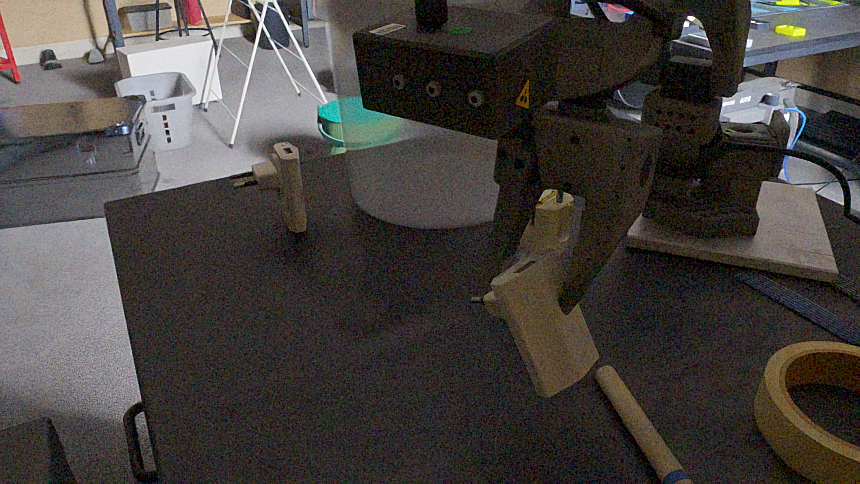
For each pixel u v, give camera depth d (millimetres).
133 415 586
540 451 330
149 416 355
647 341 406
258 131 3202
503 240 331
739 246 482
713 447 330
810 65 3379
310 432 343
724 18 410
